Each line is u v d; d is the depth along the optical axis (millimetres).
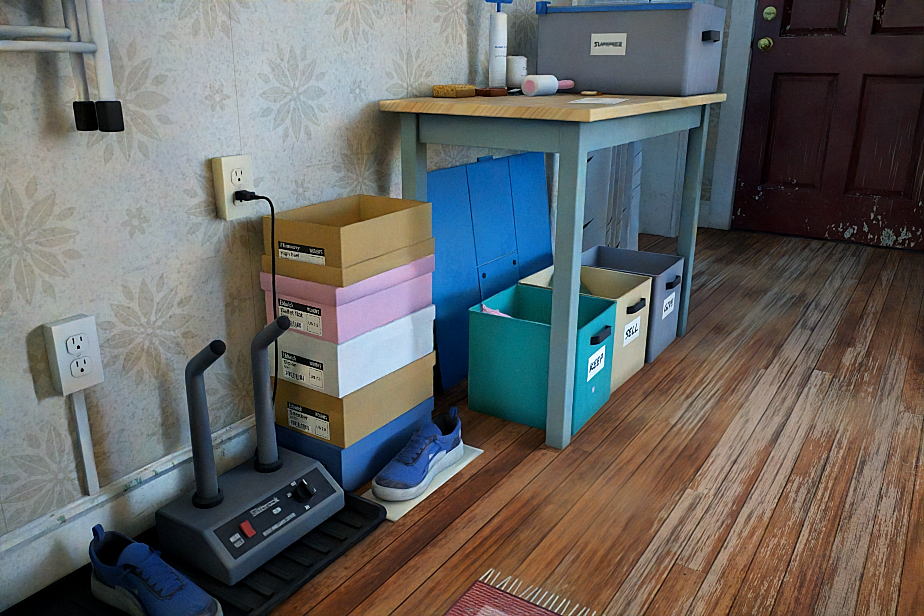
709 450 1732
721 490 1571
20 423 1165
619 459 1690
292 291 1453
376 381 1541
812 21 3550
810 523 1461
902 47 3384
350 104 1664
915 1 3317
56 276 1172
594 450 1728
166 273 1340
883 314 2677
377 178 1788
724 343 2390
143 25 1220
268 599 1239
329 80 1596
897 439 1790
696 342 2397
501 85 2016
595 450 1728
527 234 2380
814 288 2978
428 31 1853
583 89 2098
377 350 1531
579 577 1303
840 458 1702
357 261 1422
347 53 1628
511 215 2292
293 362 1511
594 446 1746
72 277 1194
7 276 1109
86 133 1172
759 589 1277
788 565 1339
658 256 2384
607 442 1765
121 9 1184
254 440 1576
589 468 1652
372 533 1420
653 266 2401
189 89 1313
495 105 1552
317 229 1391
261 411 1401
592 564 1337
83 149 1172
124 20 1191
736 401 1983
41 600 1213
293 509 1371
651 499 1537
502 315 1889
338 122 1642
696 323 2570
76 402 1225
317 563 1328
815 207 3750
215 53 1345
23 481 1186
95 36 1088
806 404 1969
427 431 1606
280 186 1532
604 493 1557
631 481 1602
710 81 2127
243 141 1432
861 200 3632
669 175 3743
